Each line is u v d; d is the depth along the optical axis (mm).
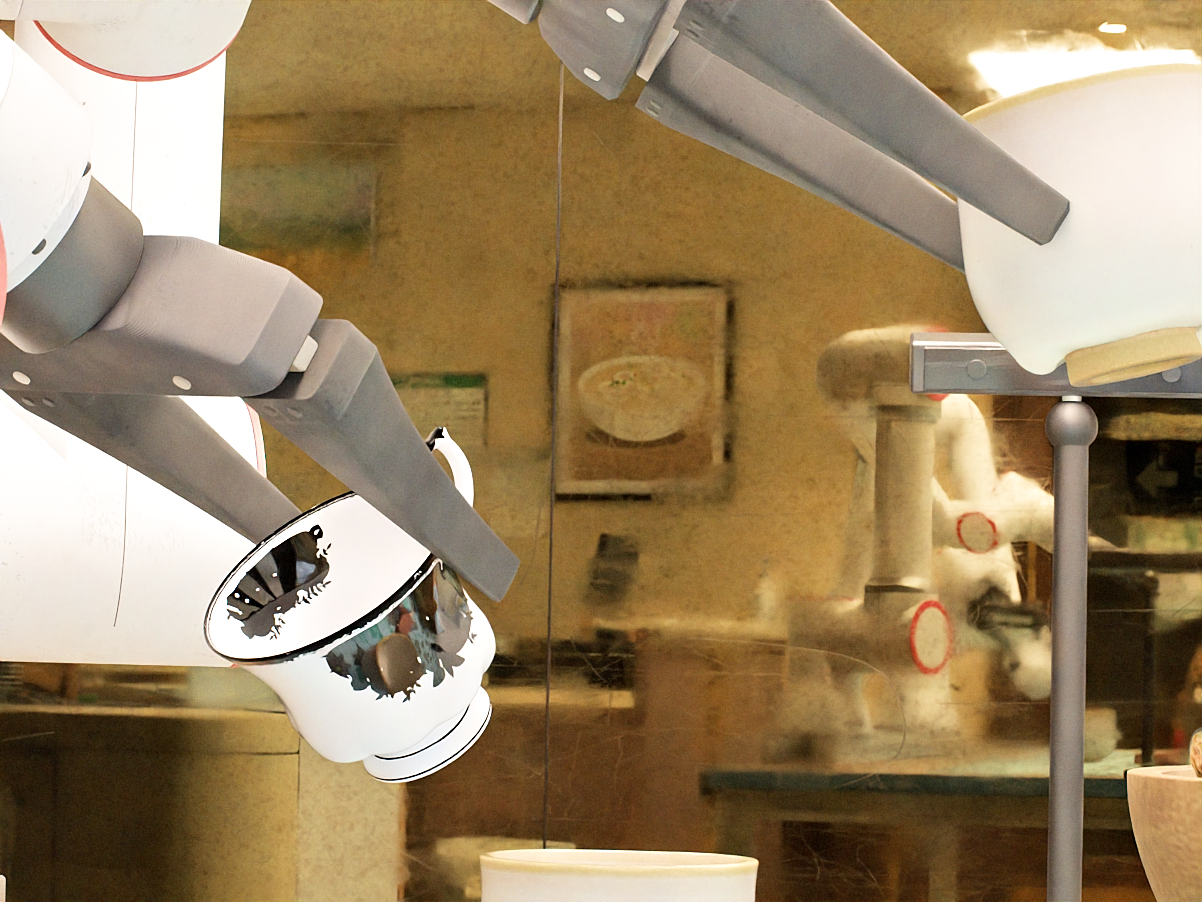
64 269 908
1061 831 1638
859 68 901
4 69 879
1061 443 1654
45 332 920
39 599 1289
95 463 1291
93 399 999
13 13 1020
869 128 905
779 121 994
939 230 995
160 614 1307
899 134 907
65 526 1284
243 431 1326
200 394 922
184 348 903
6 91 877
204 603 1309
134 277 924
